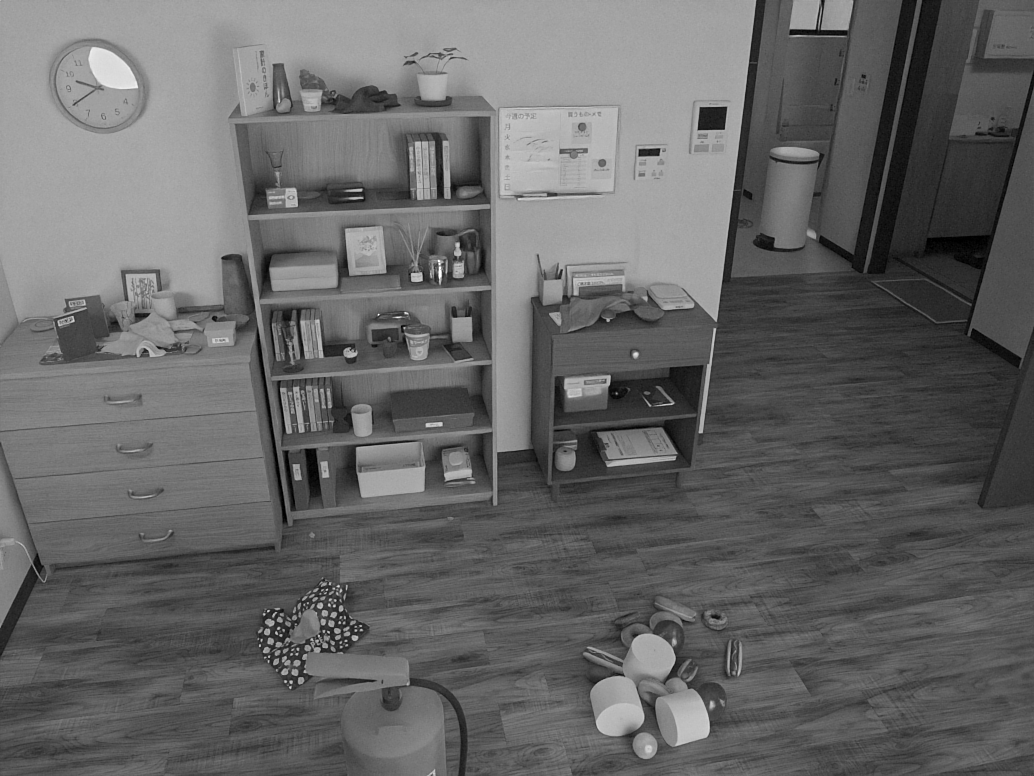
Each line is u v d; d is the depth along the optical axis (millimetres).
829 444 3672
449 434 3067
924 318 4969
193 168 2740
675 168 3056
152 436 2658
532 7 2709
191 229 2830
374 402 3243
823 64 7677
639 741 2197
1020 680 2464
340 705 2373
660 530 3116
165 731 2280
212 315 2872
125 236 2798
